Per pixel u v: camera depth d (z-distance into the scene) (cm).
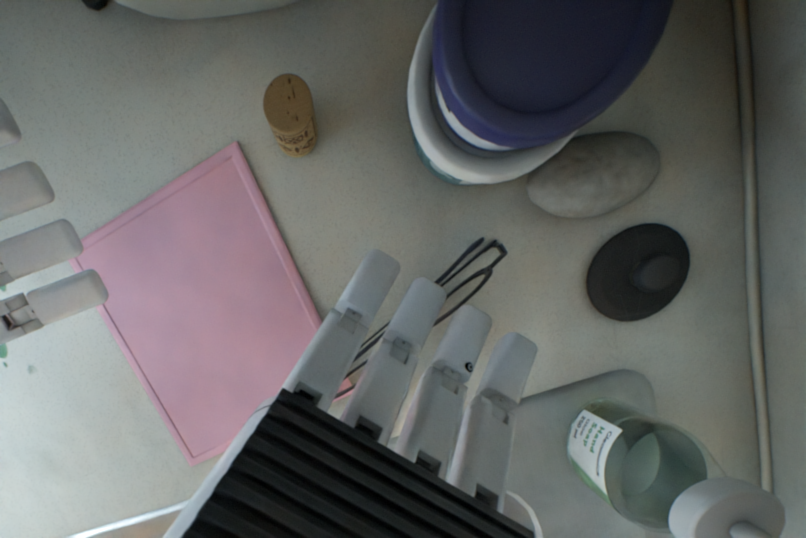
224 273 28.6
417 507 9.9
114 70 25.7
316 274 28.3
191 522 7.9
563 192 23.8
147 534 35.6
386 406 13.7
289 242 27.8
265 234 27.6
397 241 27.2
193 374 31.0
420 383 15.9
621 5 15.2
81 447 33.9
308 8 23.9
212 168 26.7
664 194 25.1
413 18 23.6
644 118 24.1
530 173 24.5
